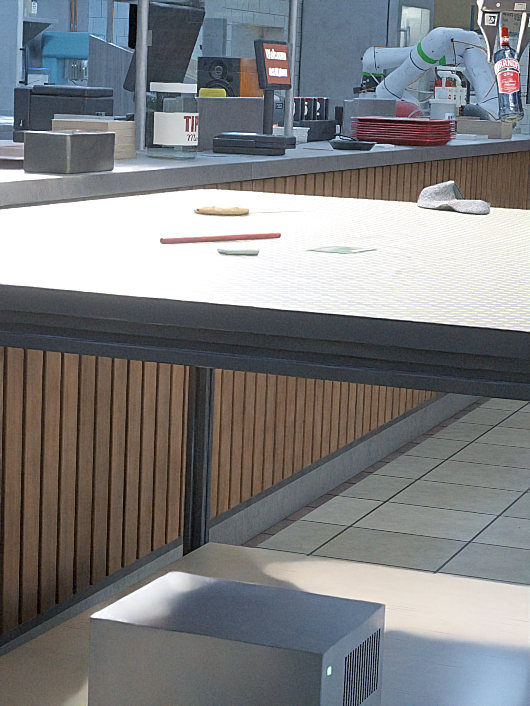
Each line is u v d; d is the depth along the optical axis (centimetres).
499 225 274.1
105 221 252.5
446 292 183.2
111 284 178.4
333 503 475.4
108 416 343.8
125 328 172.5
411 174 521.7
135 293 172.0
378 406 511.8
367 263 209.1
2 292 175.8
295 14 495.2
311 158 431.7
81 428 333.3
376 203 312.3
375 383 163.8
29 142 319.6
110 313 171.8
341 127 565.3
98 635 241.6
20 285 174.7
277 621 242.9
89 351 174.2
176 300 169.2
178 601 250.3
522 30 292.4
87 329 174.0
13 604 314.4
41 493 321.4
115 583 364.0
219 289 177.9
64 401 325.8
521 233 260.8
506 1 287.9
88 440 336.6
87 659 269.4
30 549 318.6
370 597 307.7
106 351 173.5
